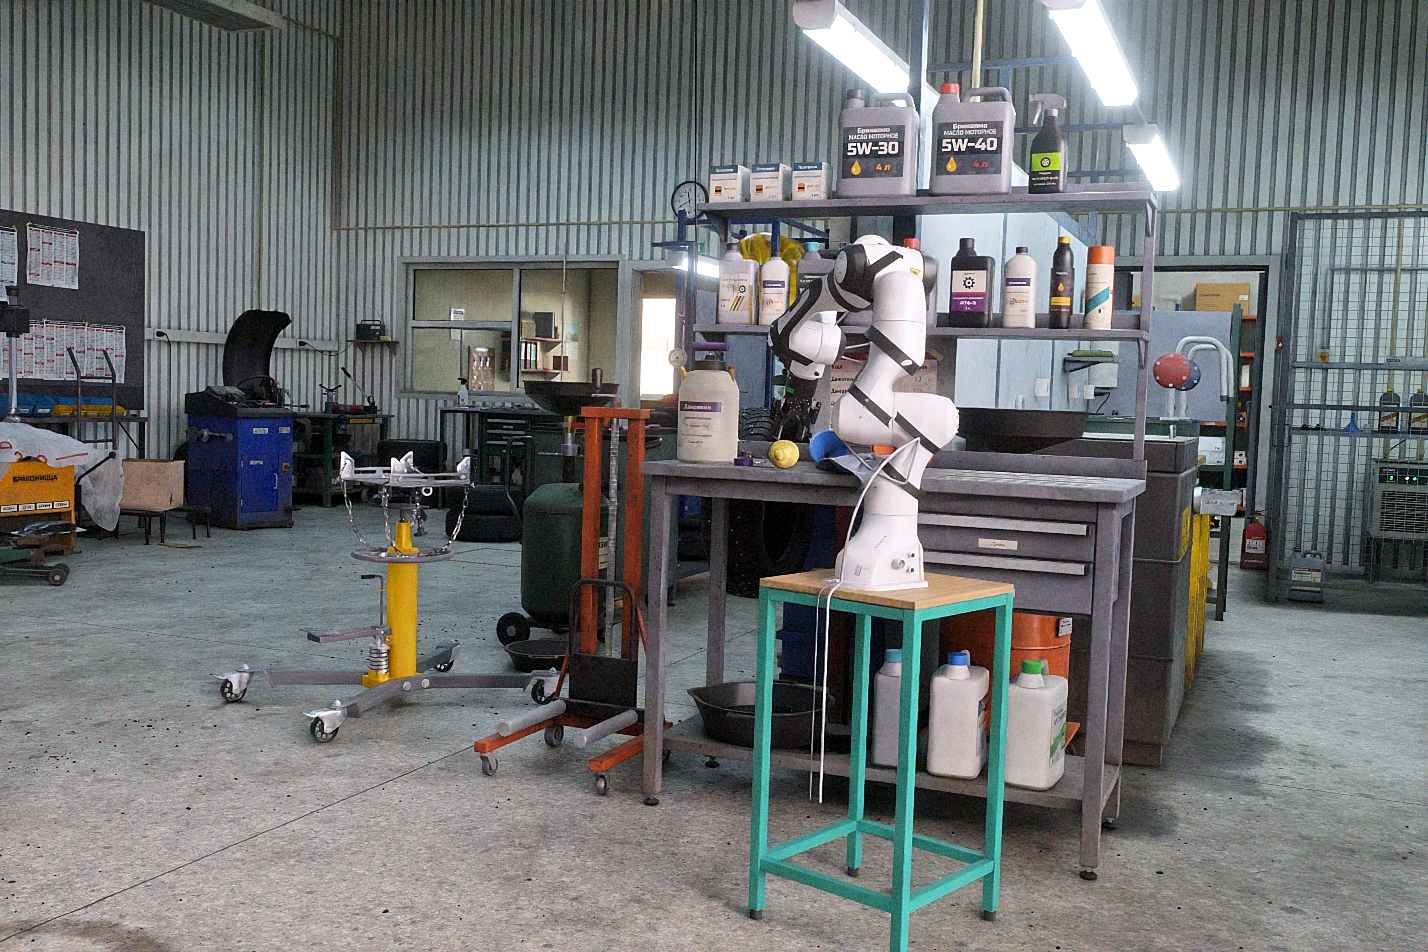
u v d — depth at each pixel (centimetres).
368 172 1198.1
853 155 344.9
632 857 308.1
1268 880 307.0
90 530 875.8
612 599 390.3
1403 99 871.7
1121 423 471.0
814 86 1029.6
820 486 324.6
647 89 1087.4
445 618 611.5
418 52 1171.2
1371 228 882.5
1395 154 874.9
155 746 386.2
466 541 911.2
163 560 769.3
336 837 314.8
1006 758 316.2
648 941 261.5
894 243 369.2
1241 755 417.0
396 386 1196.3
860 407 266.3
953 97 336.8
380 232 1195.9
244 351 1039.2
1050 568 300.5
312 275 1186.9
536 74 1125.6
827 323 313.2
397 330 1193.1
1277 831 343.0
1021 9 965.3
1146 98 934.3
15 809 327.0
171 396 1044.6
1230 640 623.3
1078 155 955.8
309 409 1193.1
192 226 1054.7
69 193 947.5
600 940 261.2
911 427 263.8
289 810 333.2
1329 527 901.8
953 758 320.7
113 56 975.8
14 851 298.6
